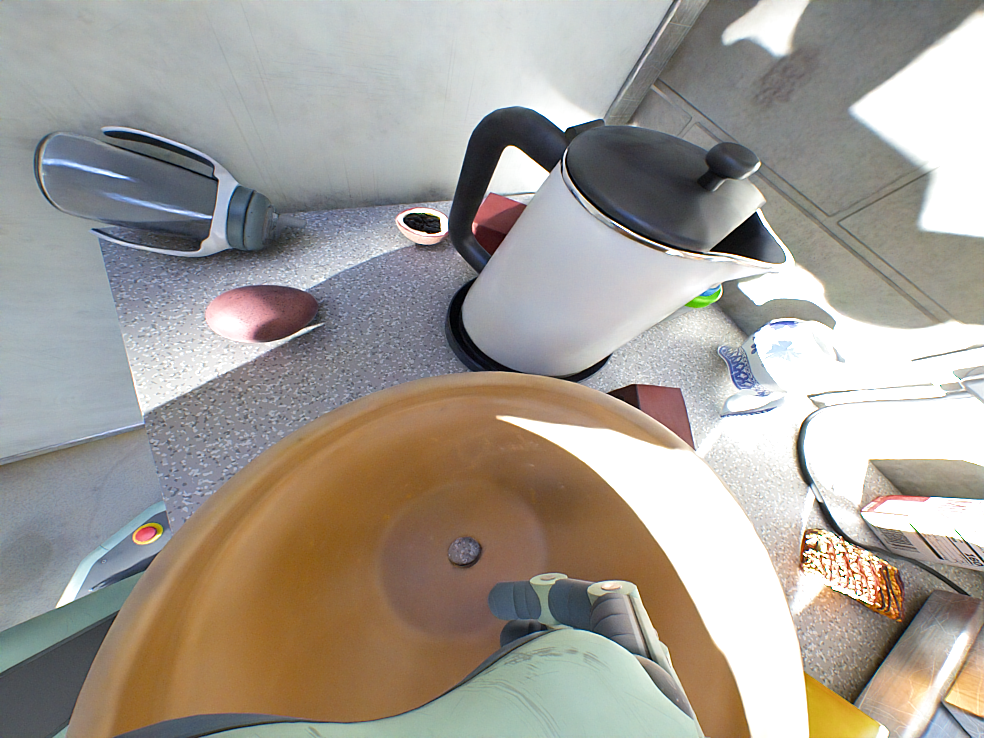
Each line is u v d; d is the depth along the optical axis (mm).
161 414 246
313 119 306
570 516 252
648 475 217
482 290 260
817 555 302
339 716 163
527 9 284
